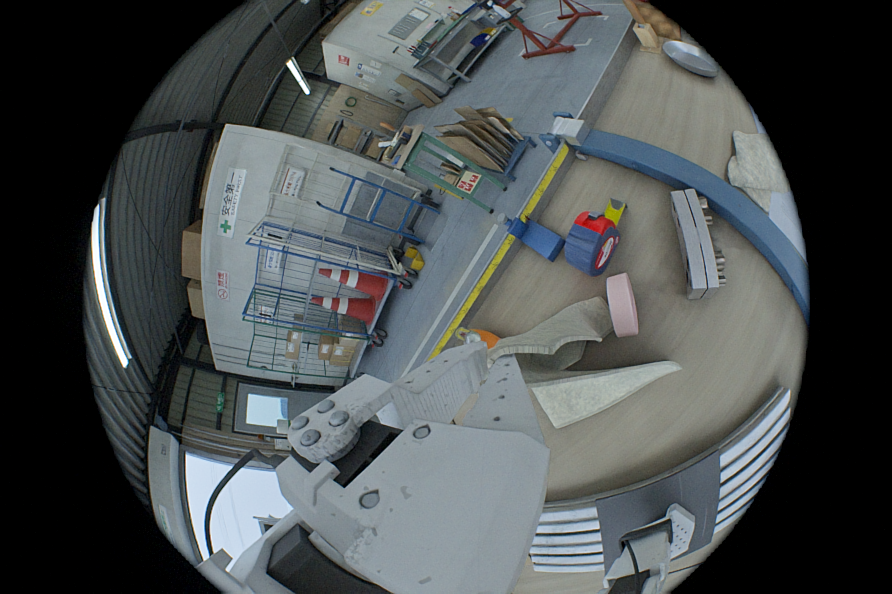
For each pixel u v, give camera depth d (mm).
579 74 961
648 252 207
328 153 1726
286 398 3008
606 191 258
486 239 1614
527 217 342
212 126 1177
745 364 75
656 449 148
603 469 194
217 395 2202
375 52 1931
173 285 1947
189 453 1093
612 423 208
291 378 3155
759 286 63
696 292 133
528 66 1433
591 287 271
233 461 1552
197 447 1271
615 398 213
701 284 120
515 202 1439
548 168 300
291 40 1493
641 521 95
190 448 1126
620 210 230
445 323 1824
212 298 1873
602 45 664
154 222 980
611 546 102
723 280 100
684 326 160
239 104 1772
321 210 2061
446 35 1666
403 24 1612
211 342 2137
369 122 4520
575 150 292
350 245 2380
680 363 156
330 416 53
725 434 72
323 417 53
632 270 225
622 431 194
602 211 264
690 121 106
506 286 395
